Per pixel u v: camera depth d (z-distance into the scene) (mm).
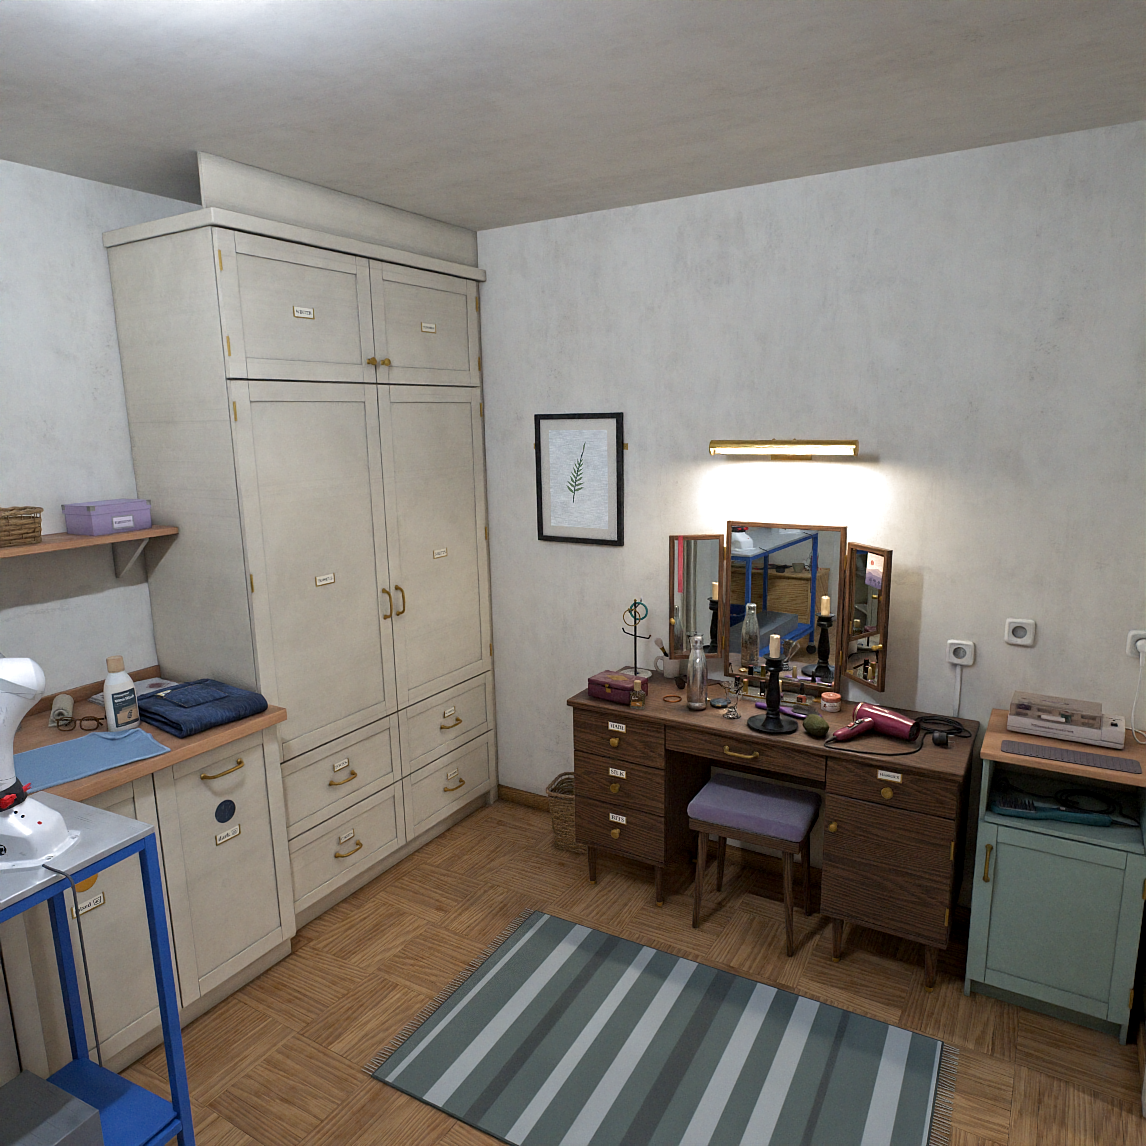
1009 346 2441
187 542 2634
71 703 2483
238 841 2462
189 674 2759
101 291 2596
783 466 2856
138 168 2435
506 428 3434
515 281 3285
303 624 2706
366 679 2977
